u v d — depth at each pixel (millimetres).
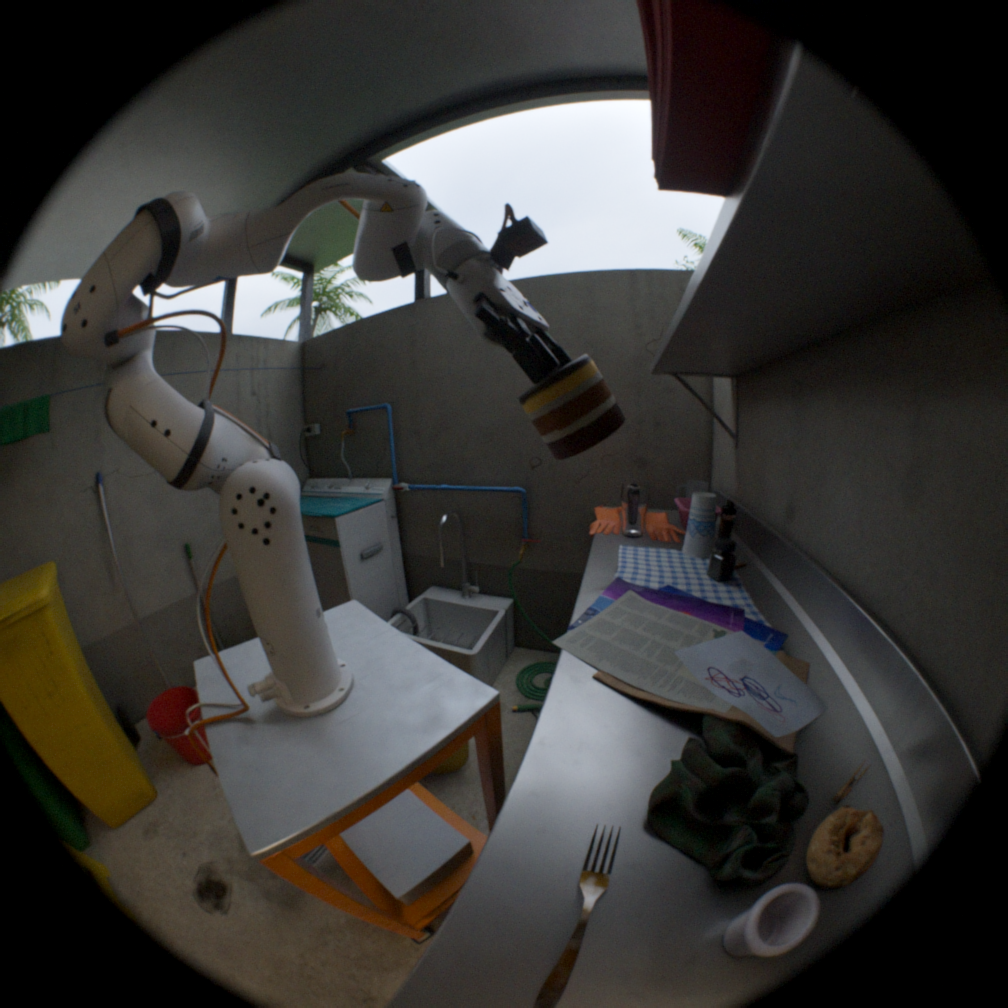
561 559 1553
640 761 257
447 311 1449
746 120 63
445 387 1550
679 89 61
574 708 346
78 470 594
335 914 349
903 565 197
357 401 1757
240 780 202
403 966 223
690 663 383
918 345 131
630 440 1318
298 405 1886
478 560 1714
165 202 93
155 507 1030
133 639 840
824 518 414
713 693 317
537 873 154
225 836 463
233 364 1373
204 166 452
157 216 93
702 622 472
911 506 189
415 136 775
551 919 110
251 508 269
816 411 427
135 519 919
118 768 328
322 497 1807
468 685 405
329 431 1886
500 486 1574
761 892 72
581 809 214
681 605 543
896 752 99
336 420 1845
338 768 256
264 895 316
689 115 81
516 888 141
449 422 1587
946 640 93
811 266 177
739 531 829
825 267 165
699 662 381
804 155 55
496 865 163
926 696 91
